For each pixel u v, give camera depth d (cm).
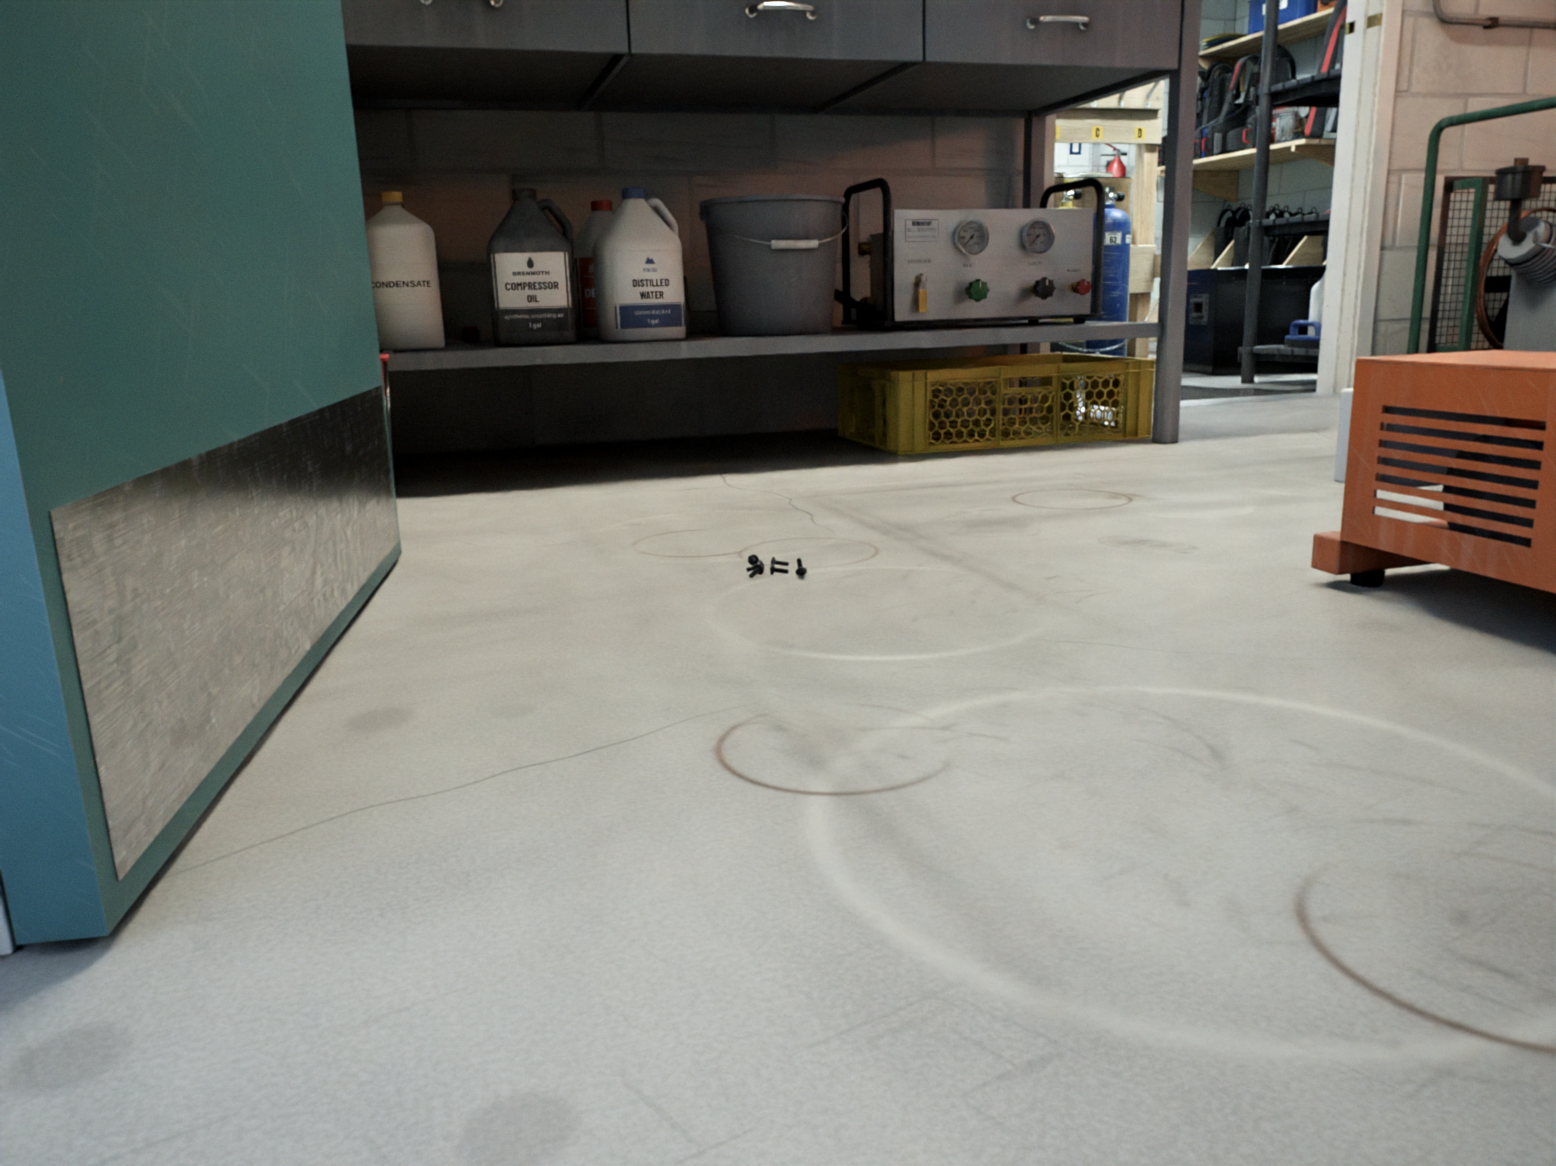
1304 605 118.0
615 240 209.3
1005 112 278.0
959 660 103.7
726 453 249.0
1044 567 137.6
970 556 144.5
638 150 261.3
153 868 66.1
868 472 216.0
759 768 81.2
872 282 252.9
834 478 210.1
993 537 155.3
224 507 82.3
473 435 264.7
